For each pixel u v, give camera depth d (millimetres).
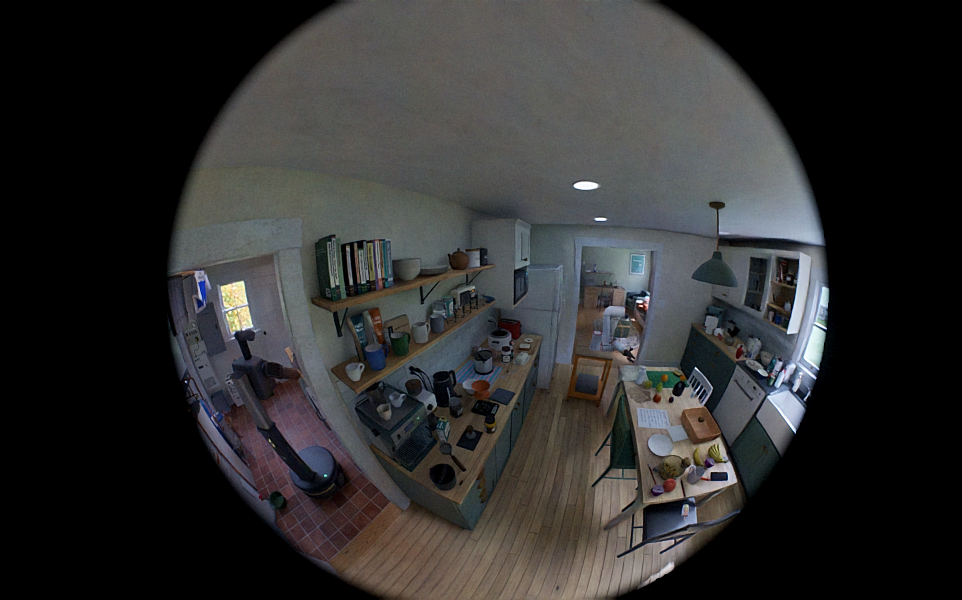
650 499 444
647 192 873
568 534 660
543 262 3022
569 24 104
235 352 1168
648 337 2560
